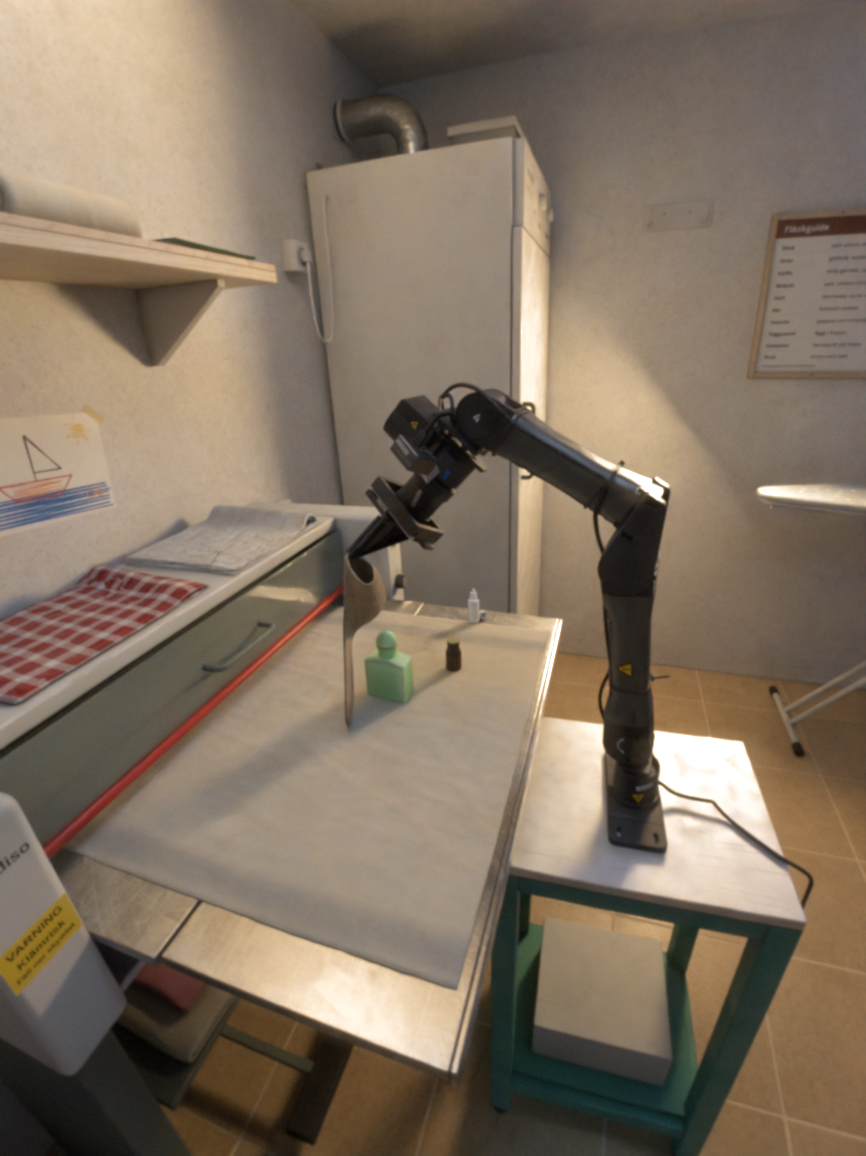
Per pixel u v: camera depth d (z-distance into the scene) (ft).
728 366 5.885
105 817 2.097
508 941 2.380
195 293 3.050
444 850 1.908
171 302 3.123
